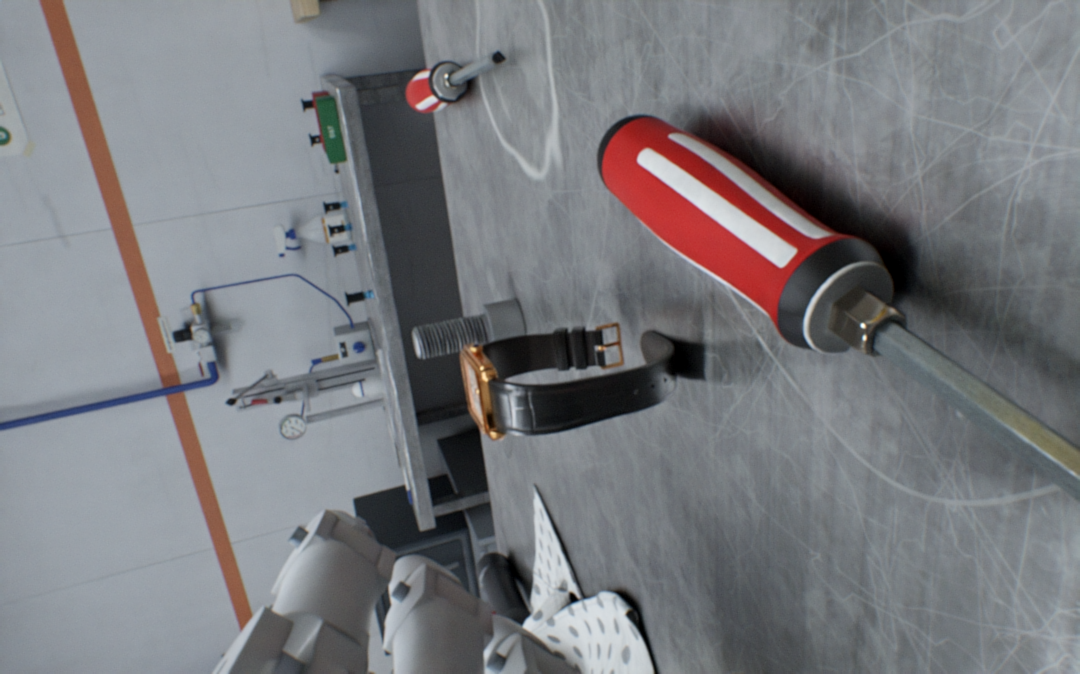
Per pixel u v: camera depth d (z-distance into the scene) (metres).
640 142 0.204
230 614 2.769
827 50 0.159
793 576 0.218
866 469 0.176
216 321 2.412
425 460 2.815
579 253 0.338
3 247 2.158
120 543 2.551
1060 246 0.119
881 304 0.141
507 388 0.235
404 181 2.454
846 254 0.146
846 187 0.163
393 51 2.314
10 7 1.984
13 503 2.398
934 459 0.154
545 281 0.400
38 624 2.553
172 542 2.608
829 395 0.184
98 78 2.097
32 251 2.184
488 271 0.532
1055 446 0.112
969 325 0.139
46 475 2.402
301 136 2.311
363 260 2.044
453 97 0.462
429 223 2.525
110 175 2.183
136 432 2.447
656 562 0.326
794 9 0.167
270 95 2.247
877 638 0.186
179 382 2.437
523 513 0.595
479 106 0.458
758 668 0.252
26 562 2.472
